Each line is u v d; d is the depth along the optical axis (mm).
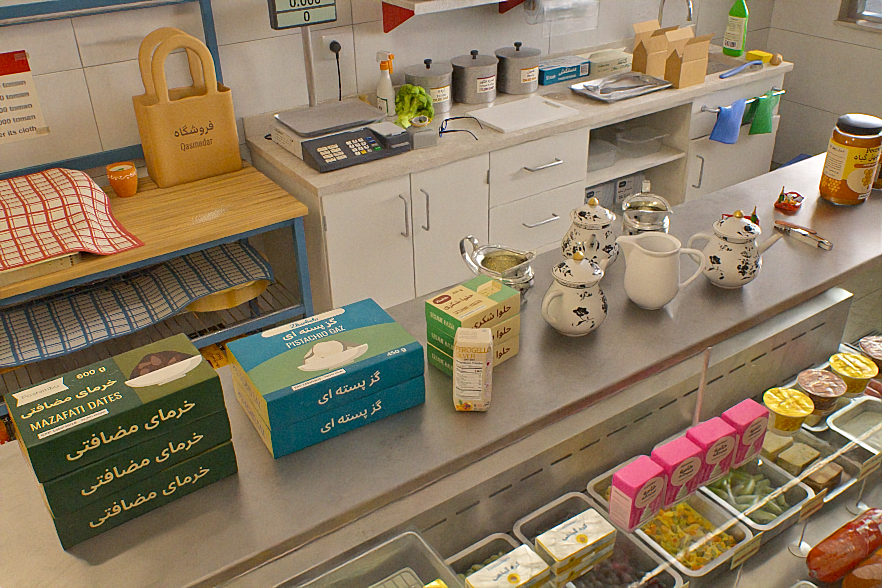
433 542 1382
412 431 968
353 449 943
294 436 929
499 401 1014
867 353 1378
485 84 3003
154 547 821
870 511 1485
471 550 1421
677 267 1157
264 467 920
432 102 2790
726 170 3490
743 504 1519
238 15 2599
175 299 2442
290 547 835
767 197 1529
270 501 874
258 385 913
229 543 824
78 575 793
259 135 2789
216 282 2512
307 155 2502
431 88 2886
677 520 1495
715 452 1159
